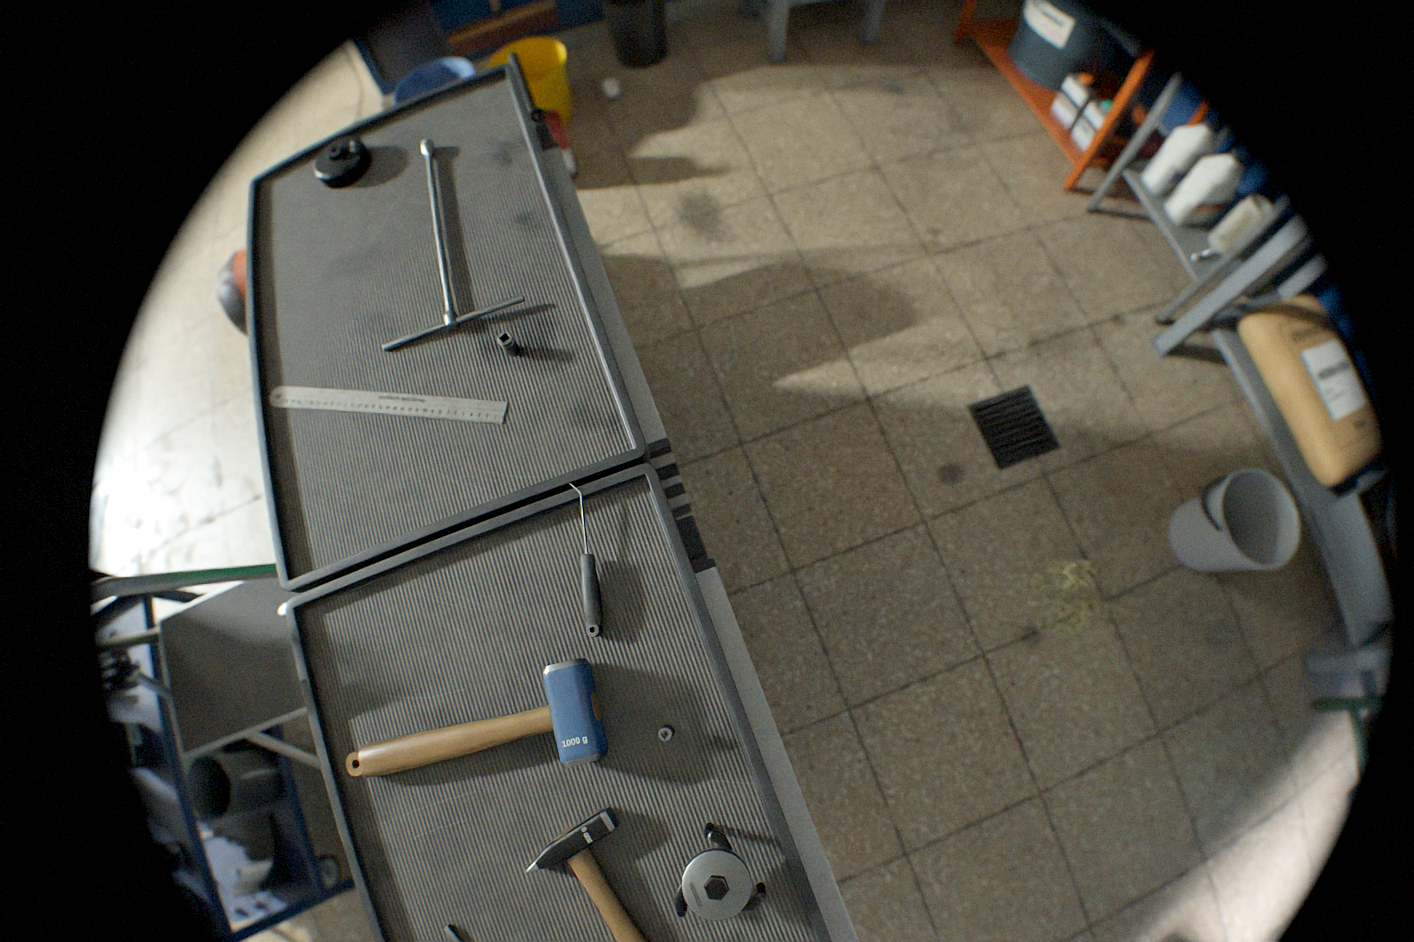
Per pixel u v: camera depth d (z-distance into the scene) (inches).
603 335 25.68
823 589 61.21
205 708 33.25
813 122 73.43
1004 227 70.24
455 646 23.51
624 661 23.43
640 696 23.16
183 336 67.74
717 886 20.08
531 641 23.57
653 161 71.99
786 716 58.70
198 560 61.62
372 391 25.75
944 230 70.00
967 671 59.59
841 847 56.26
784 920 21.53
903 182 71.46
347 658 23.38
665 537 24.42
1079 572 61.63
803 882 21.35
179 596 44.29
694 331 66.99
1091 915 54.68
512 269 26.97
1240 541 60.40
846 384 65.74
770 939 21.39
